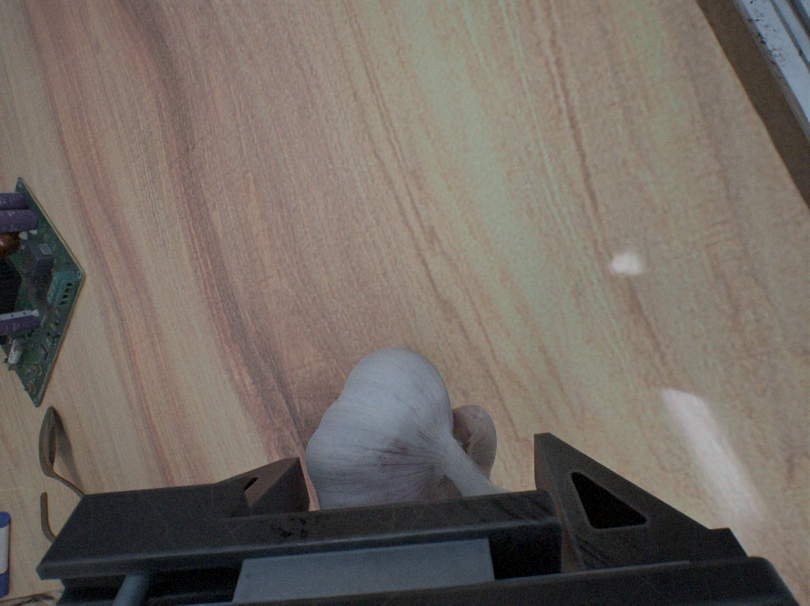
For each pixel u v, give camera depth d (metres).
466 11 0.236
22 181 0.469
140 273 0.398
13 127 0.469
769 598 0.073
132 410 0.436
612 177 0.215
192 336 0.377
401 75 0.258
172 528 0.096
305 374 0.324
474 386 0.264
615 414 0.230
